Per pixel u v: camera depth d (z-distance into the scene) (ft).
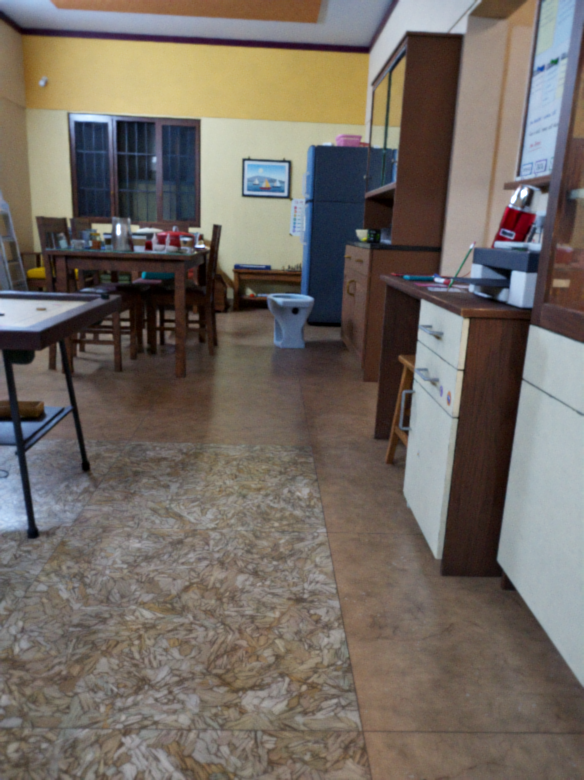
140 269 12.105
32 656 4.396
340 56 22.461
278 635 4.737
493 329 5.083
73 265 12.047
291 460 8.354
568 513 4.197
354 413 10.657
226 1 18.379
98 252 11.796
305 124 23.053
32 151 23.007
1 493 6.978
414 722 3.947
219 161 23.294
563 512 4.267
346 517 6.749
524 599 4.853
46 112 22.681
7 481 7.304
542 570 4.558
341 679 4.299
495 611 5.160
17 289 22.447
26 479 5.928
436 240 12.250
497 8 10.701
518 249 5.674
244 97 22.714
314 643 4.663
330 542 6.191
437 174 11.931
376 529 6.504
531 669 4.480
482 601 5.294
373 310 12.569
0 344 5.047
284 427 9.740
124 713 3.920
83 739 3.710
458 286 7.171
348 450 8.831
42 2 19.240
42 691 4.074
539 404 4.697
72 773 3.478
